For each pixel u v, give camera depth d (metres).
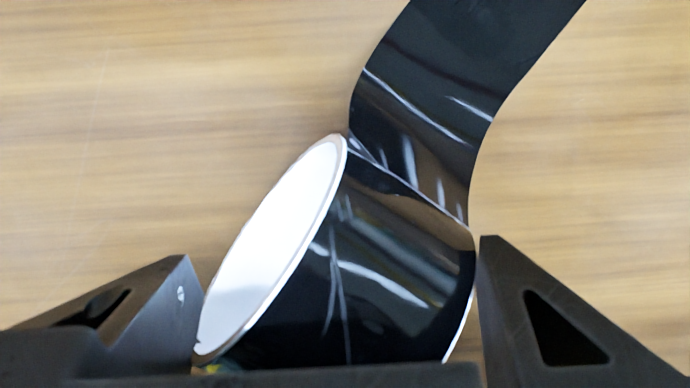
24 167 0.156
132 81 0.148
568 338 0.110
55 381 0.077
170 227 0.166
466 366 0.074
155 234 0.166
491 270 0.118
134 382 0.076
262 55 0.146
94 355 0.084
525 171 0.164
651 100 0.157
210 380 0.076
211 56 0.146
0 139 0.152
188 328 0.127
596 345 0.103
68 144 0.154
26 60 0.144
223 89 0.150
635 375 0.097
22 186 0.158
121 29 0.142
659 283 0.183
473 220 0.170
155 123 0.152
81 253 0.168
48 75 0.146
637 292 0.184
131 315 0.100
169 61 0.146
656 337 0.192
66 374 0.078
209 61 0.146
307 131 0.156
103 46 0.143
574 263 0.178
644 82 0.154
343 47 0.147
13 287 0.172
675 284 0.183
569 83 0.153
